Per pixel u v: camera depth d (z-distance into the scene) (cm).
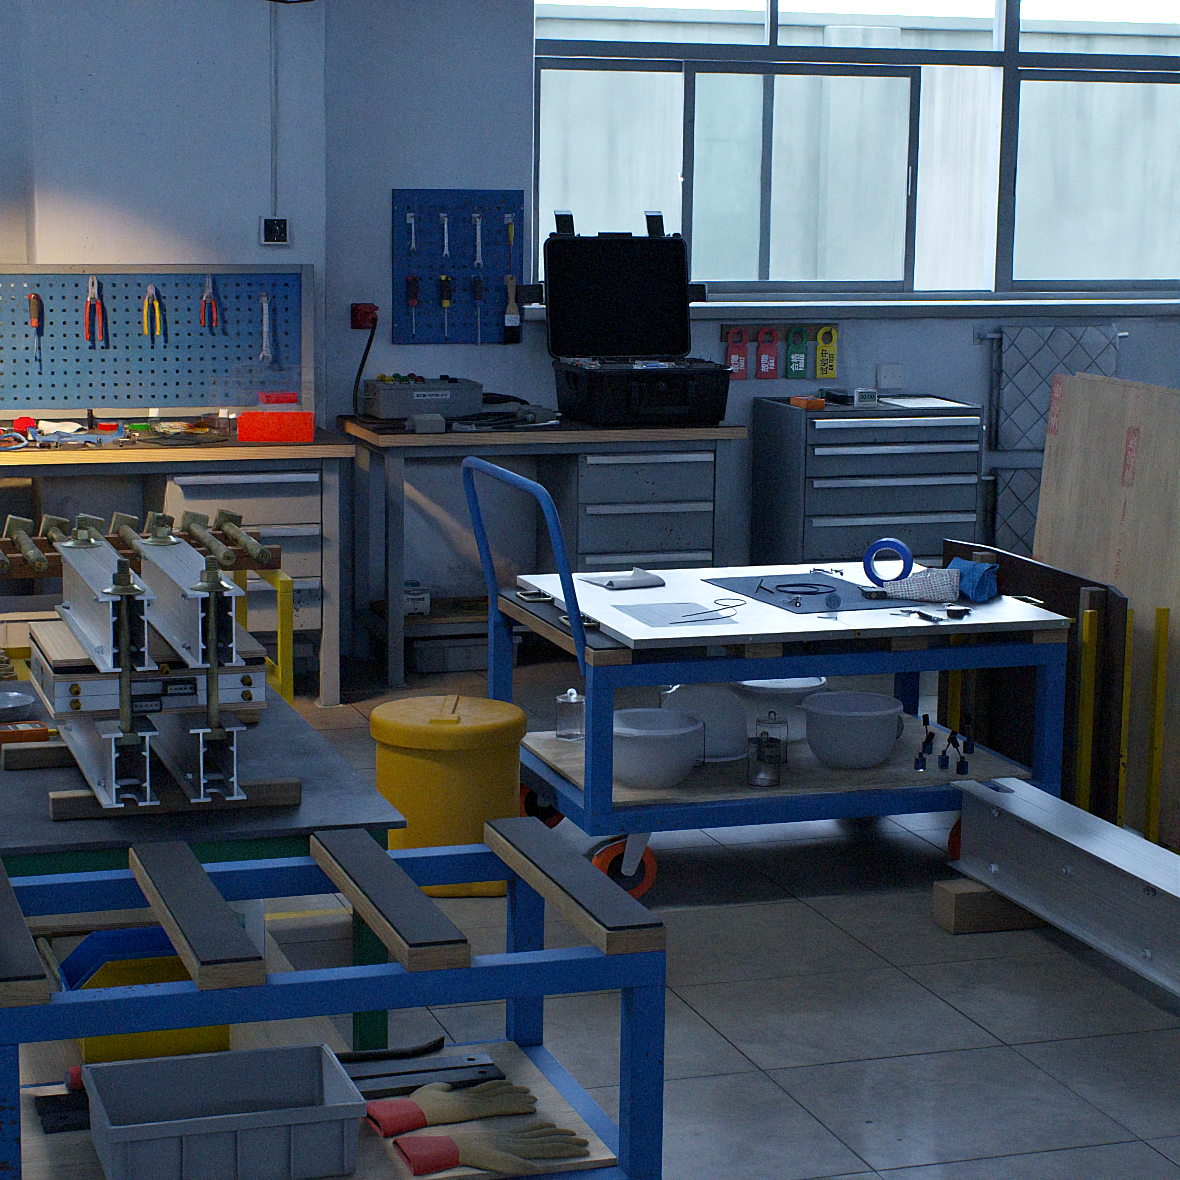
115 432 781.7
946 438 870.9
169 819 425.5
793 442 861.0
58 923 500.0
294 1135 362.4
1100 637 616.7
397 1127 382.0
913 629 585.9
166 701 427.2
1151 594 634.2
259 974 347.8
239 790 426.4
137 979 446.5
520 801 642.7
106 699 426.3
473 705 603.1
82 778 452.2
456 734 580.0
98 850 414.7
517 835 410.7
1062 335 921.2
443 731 579.8
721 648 851.1
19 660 622.3
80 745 453.4
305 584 775.9
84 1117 383.8
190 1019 345.9
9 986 337.5
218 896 375.2
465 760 582.9
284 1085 386.4
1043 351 918.6
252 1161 361.3
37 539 603.9
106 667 413.6
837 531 864.1
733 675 577.3
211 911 367.8
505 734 586.0
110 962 444.1
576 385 833.8
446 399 840.8
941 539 876.5
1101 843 531.5
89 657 424.5
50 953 481.7
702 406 834.8
